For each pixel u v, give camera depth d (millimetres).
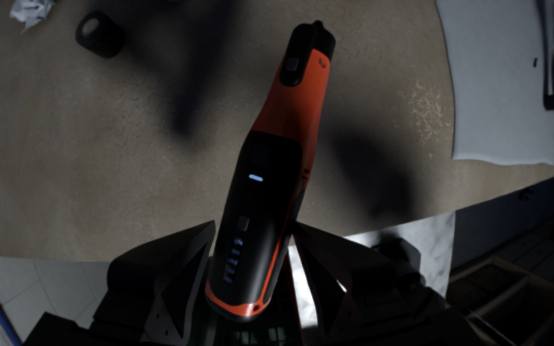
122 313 51
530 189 1411
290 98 116
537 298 886
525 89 310
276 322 753
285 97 117
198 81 247
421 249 485
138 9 221
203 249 116
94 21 179
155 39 232
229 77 251
